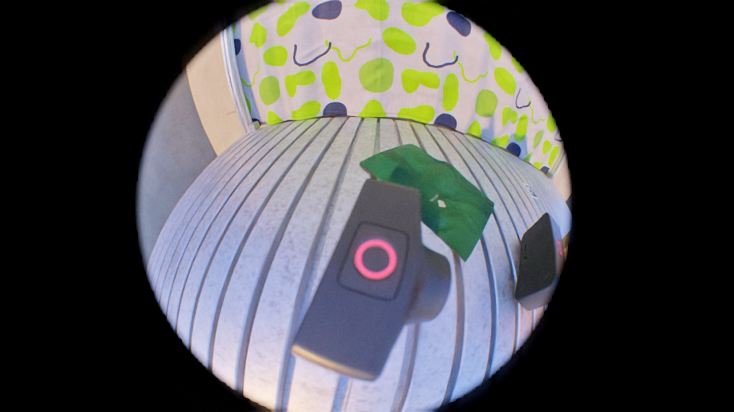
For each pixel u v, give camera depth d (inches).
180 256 3.48
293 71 9.35
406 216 2.41
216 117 15.41
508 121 8.09
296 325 3.10
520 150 9.53
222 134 18.57
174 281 2.50
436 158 7.59
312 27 5.85
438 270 2.01
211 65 6.99
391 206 2.57
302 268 3.88
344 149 8.21
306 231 4.72
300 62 8.67
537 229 2.56
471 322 2.33
